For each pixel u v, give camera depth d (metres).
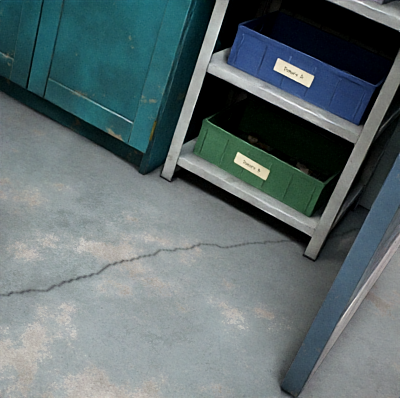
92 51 1.983
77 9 1.958
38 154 1.994
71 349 1.402
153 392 1.370
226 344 1.552
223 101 2.379
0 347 1.351
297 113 1.825
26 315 1.444
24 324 1.421
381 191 1.224
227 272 1.783
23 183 1.848
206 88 2.174
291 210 1.968
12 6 2.059
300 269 1.895
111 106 2.018
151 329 1.520
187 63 1.947
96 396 1.320
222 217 2.002
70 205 1.827
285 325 1.671
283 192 1.977
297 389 1.455
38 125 2.137
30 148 2.009
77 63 2.021
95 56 1.984
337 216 2.019
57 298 1.515
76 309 1.504
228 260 1.829
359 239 1.275
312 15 2.181
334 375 1.571
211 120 2.074
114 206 1.885
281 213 1.949
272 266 1.867
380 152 2.201
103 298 1.559
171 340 1.510
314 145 2.206
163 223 1.886
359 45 2.146
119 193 1.947
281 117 2.230
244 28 1.865
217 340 1.554
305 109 1.813
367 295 1.885
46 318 1.454
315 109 1.832
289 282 1.827
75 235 1.724
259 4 2.248
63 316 1.474
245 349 1.556
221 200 2.083
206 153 2.061
